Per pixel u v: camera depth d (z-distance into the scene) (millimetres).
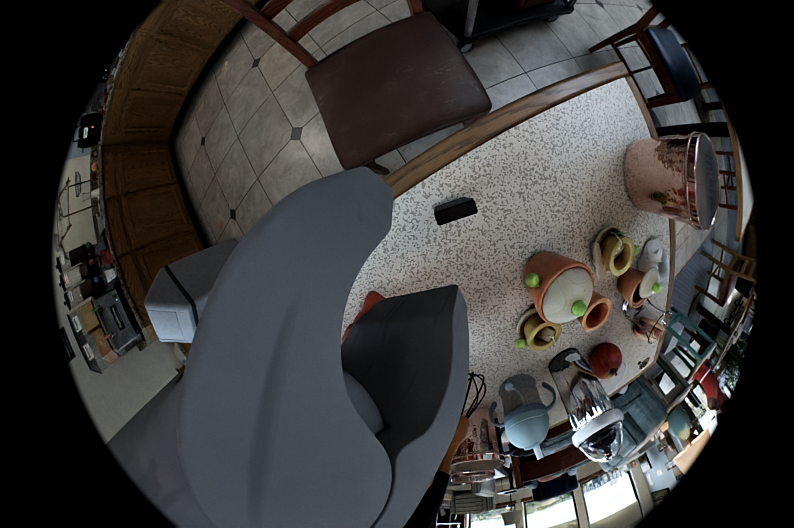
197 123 926
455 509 1463
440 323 80
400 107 406
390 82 384
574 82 136
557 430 465
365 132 440
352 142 454
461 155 203
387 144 452
